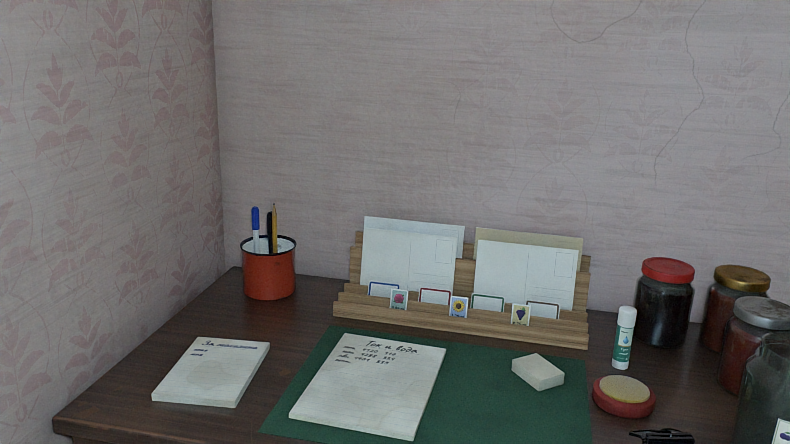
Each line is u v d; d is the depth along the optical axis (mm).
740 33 922
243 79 1096
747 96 944
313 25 1045
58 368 799
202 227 1111
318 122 1091
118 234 887
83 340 839
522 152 1034
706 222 1006
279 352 912
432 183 1080
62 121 764
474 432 759
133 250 924
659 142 987
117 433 749
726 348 855
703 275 1031
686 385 869
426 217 1100
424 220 1102
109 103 842
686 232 1017
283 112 1099
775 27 911
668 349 956
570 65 981
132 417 767
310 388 820
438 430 760
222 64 1097
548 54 983
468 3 986
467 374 873
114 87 849
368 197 1111
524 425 774
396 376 852
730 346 846
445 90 1031
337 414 772
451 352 925
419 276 1057
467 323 975
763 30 915
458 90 1027
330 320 1005
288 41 1061
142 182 929
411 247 1054
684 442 694
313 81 1072
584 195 1033
